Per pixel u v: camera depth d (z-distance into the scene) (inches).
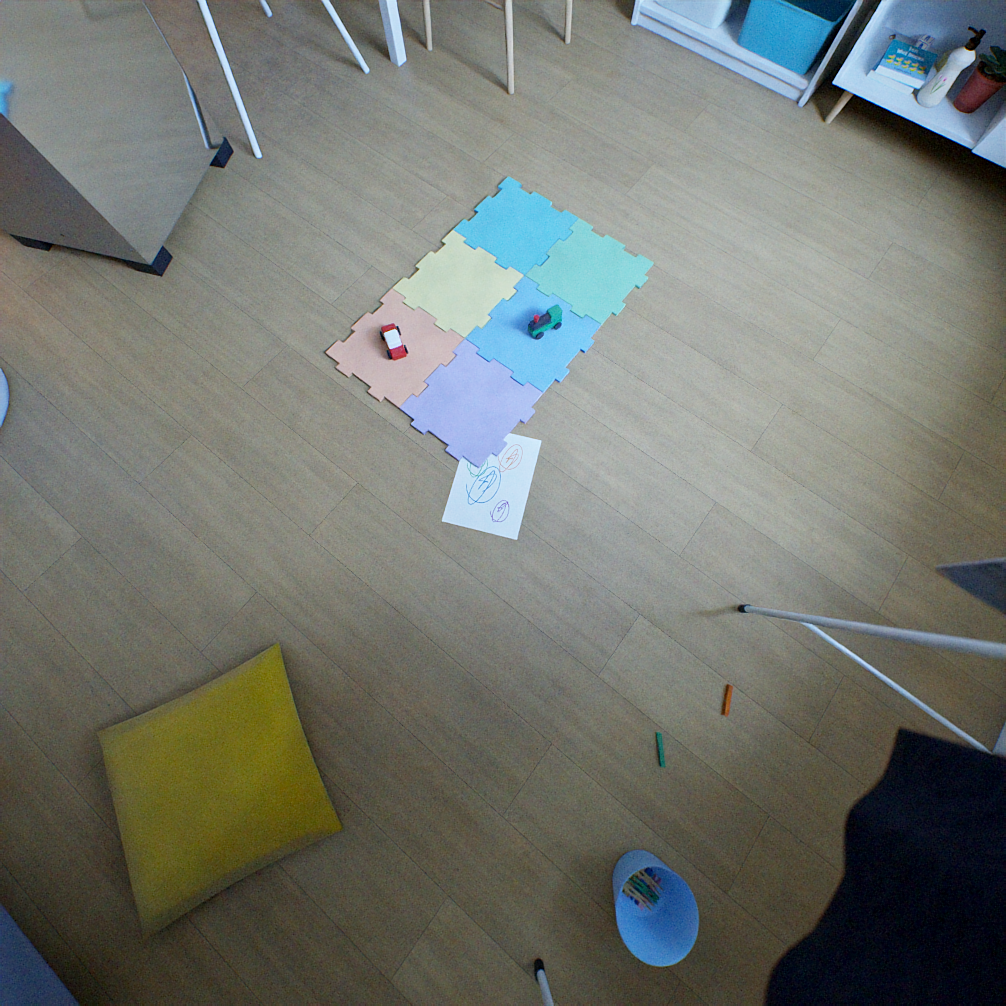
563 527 46.10
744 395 50.37
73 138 42.72
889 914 16.85
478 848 38.20
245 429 49.24
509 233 56.40
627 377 51.03
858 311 53.52
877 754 40.20
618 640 42.97
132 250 51.30
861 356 51.78
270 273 55.16
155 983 35.65
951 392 50.45
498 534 45.89
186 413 49.80
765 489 47.24
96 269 55.36
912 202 58.27
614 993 35.45
